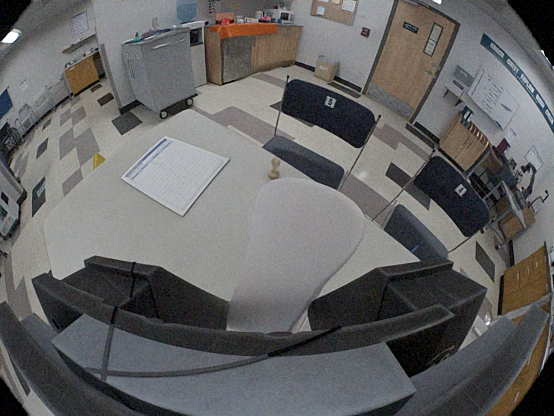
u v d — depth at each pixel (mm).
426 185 782
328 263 88
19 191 939
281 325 87
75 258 329
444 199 740
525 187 1157
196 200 463
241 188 495
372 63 2317
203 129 618
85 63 2174
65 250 331
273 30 2163
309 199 99
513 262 1175
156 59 1241
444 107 1921
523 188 1107
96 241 367
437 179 724
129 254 368
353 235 87
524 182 1153
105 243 369
